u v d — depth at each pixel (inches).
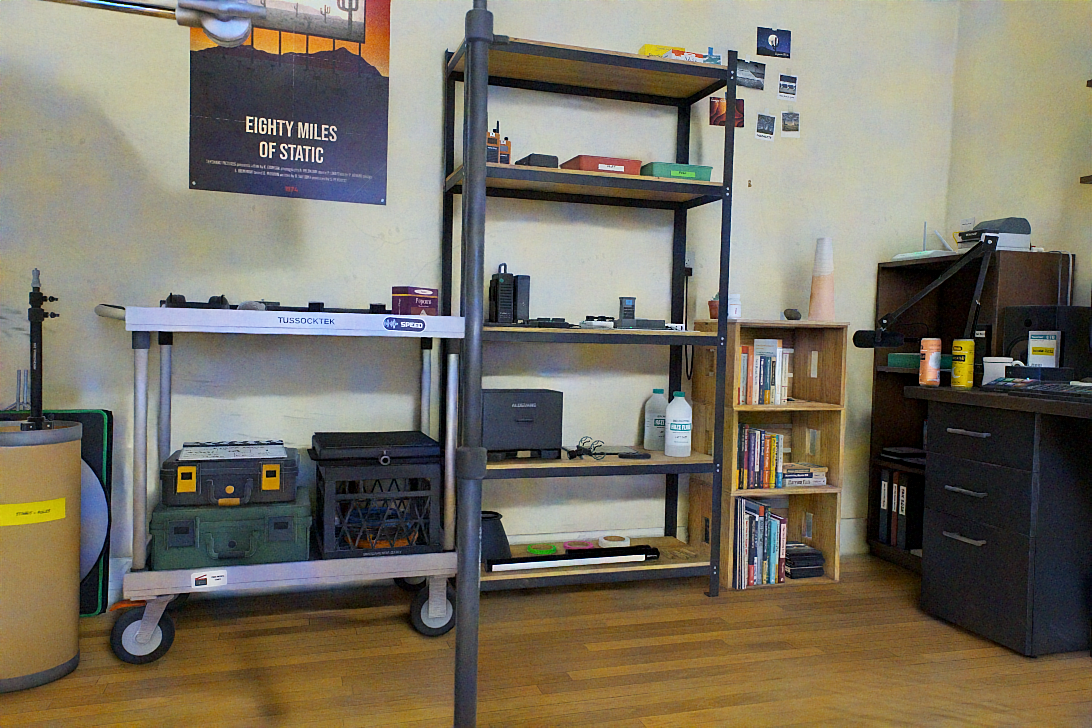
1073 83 116.94
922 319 136.13
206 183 104.25
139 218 102.25
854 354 134.35
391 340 112.04
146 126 102.01
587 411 121.02
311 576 88.75
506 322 105.82
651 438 117.91
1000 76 128.51
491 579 102.46
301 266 108.12
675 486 124.31
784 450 131.33
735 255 127.04
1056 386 90.72
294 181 107.28
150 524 88.74
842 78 131.08
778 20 127.20
